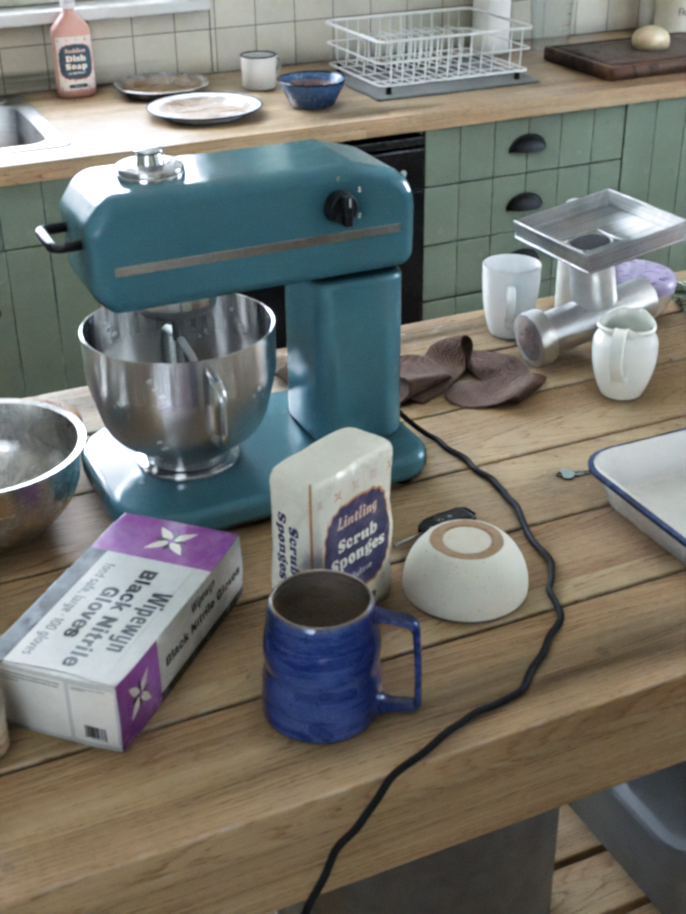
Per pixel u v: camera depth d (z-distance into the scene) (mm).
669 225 1588
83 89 2978
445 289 3093
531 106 2923
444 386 1593
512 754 1038
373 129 2778
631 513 1290
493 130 2954
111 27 3049
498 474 1400
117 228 1159
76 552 1270
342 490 1078
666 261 3353
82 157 2534
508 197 3053
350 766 994
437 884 1436
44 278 2651
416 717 1044
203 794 969
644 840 1709
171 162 1210
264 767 994
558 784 1166
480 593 1147
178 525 1186
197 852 935
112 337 1363
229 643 1135
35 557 1263
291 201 1221
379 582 1170
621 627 1150
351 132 2759
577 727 1059
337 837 1070
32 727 1032
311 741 1014
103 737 1007
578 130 3055
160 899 1013
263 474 1332
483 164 2983
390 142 2844
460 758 1013
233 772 990
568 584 1211
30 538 1261
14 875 900
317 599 1060
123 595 1086
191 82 3070
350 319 1315
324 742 1014
